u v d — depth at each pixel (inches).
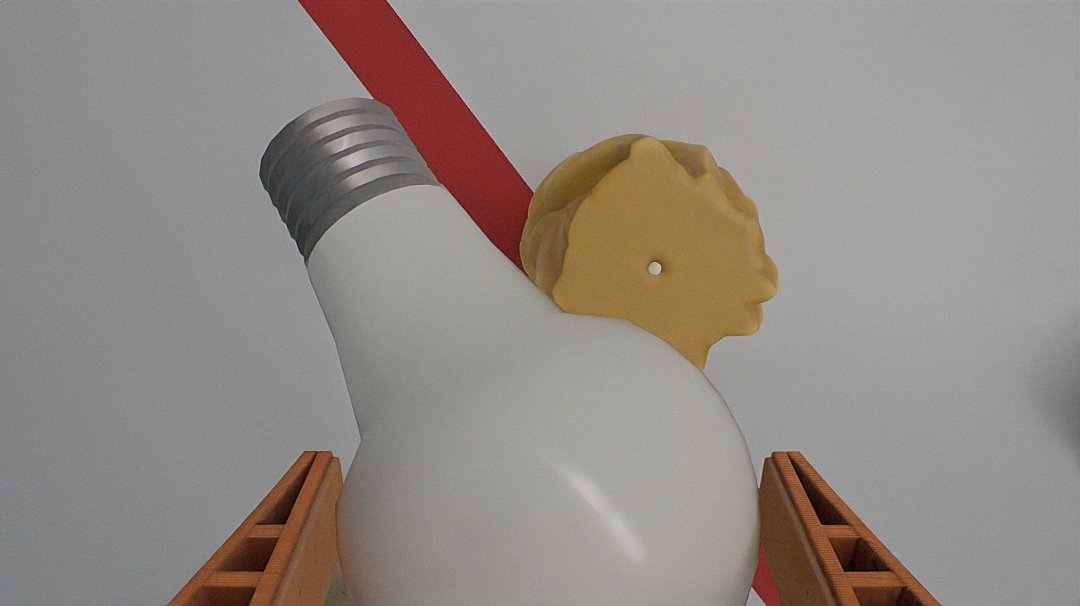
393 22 11.90
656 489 3.38
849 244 12.24
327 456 4.23
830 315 12.37
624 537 3.29
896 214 12.18
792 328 12.40
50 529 12.89
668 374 3.81
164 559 12.93
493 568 3.25
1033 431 12.57
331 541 4.11
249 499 12.80
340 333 4.45
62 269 12.38
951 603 12.91
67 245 12.34
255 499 12.80
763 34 11.88
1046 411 12.53
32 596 13.03
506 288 4.31
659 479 3.41
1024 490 12.68
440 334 4.04
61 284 12.41
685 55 11.93
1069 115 11.98
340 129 4.77
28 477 12.79
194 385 12.58
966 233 12.21
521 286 4.41
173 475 12.76
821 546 3.59
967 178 12.11
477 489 3.33
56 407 12.65
